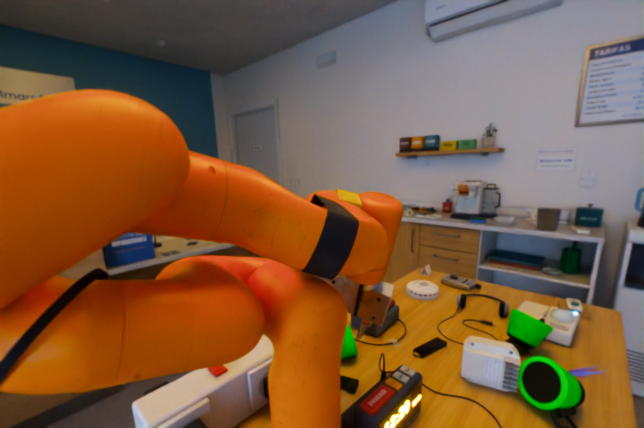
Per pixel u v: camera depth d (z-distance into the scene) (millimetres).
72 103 167
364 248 341
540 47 1942
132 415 1616
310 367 334
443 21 2133
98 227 168
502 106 2139
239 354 289
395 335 801
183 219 263
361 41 2794
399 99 2645
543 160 2033
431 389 601
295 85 3456
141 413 436
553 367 528
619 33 1701
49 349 202
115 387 1778
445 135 2437
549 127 1983
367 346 755
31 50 2911
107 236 174
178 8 2543
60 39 3051
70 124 161
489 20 2022
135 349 225
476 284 1079
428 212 2367
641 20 1638
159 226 258
